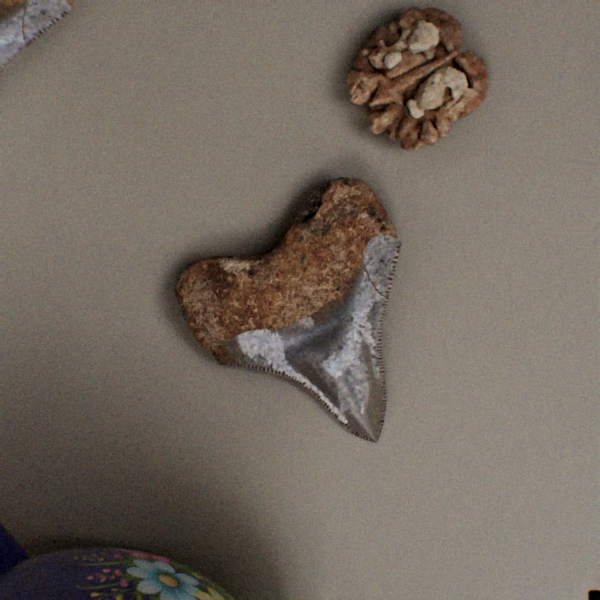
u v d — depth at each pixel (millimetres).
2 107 444
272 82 434
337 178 424
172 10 436
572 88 423
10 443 450
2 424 450
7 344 448
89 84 441
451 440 433
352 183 422
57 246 445
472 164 428
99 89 440
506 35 425
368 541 438
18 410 449
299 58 432
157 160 439
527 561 432
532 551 432
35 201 445
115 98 440
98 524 448
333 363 426
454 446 433
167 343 442
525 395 430
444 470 434
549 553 431
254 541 442
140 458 445
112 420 446
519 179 426
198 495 443
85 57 440
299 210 426
